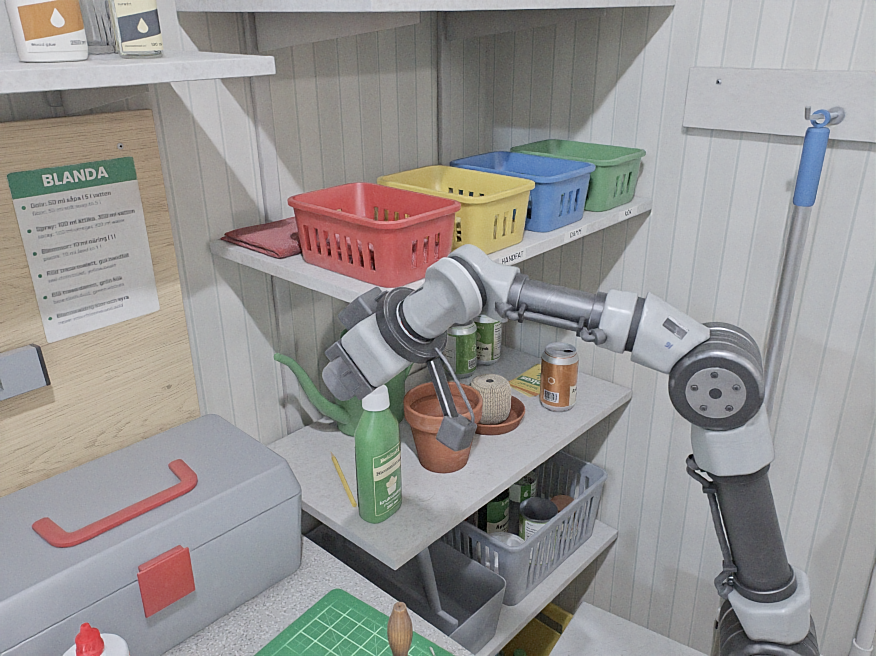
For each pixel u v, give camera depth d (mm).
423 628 921
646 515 1503
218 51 1027
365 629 917
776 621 584
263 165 1110
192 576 866
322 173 1213
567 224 1127
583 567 1466
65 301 929
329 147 1210
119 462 960
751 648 597
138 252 982
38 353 896
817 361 1183
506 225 1008
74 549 808
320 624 925
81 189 909
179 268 1067
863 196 1072
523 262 1523
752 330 1239
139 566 821
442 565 1367
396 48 1263
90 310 955
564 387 1318
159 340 1039
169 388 1071
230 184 1093
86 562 791
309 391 1173
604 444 1522
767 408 1159
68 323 939
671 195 1264
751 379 520
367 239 867
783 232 1159
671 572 1504
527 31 1359
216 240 1076
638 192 1303
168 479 924
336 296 904
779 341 1115
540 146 1331
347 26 921
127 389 1023
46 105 886
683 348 536
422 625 925
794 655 587
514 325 1591
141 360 1027
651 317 539
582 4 980
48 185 880
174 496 883
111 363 996
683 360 534
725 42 1135
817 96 1055
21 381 887
